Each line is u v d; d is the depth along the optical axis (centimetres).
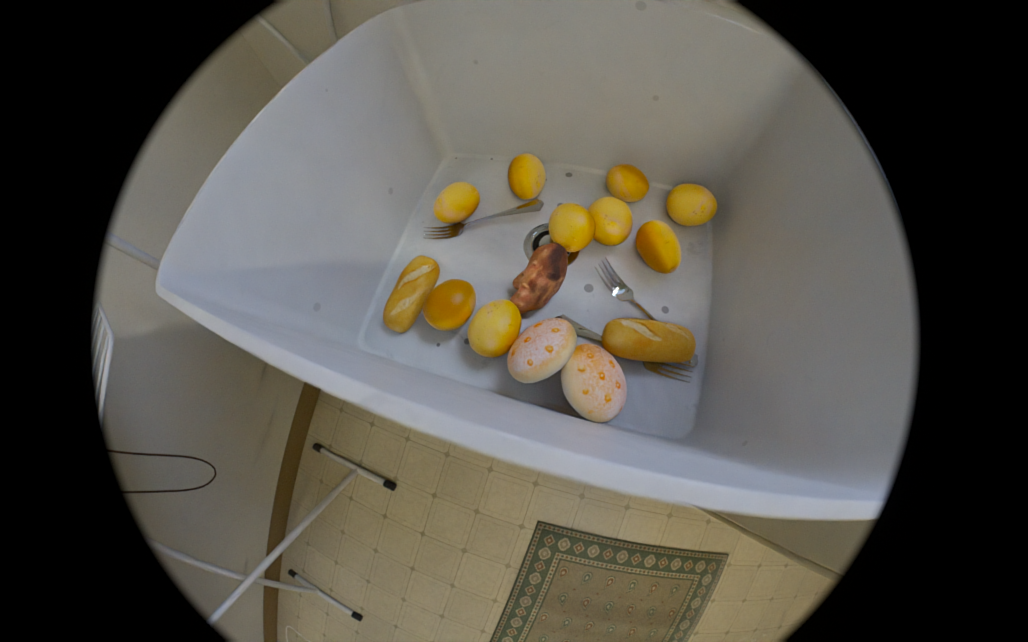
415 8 24.8
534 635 69.9
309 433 99.4
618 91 32.1
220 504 60.5
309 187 28.7
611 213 38.5
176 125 29.2
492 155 51.3
